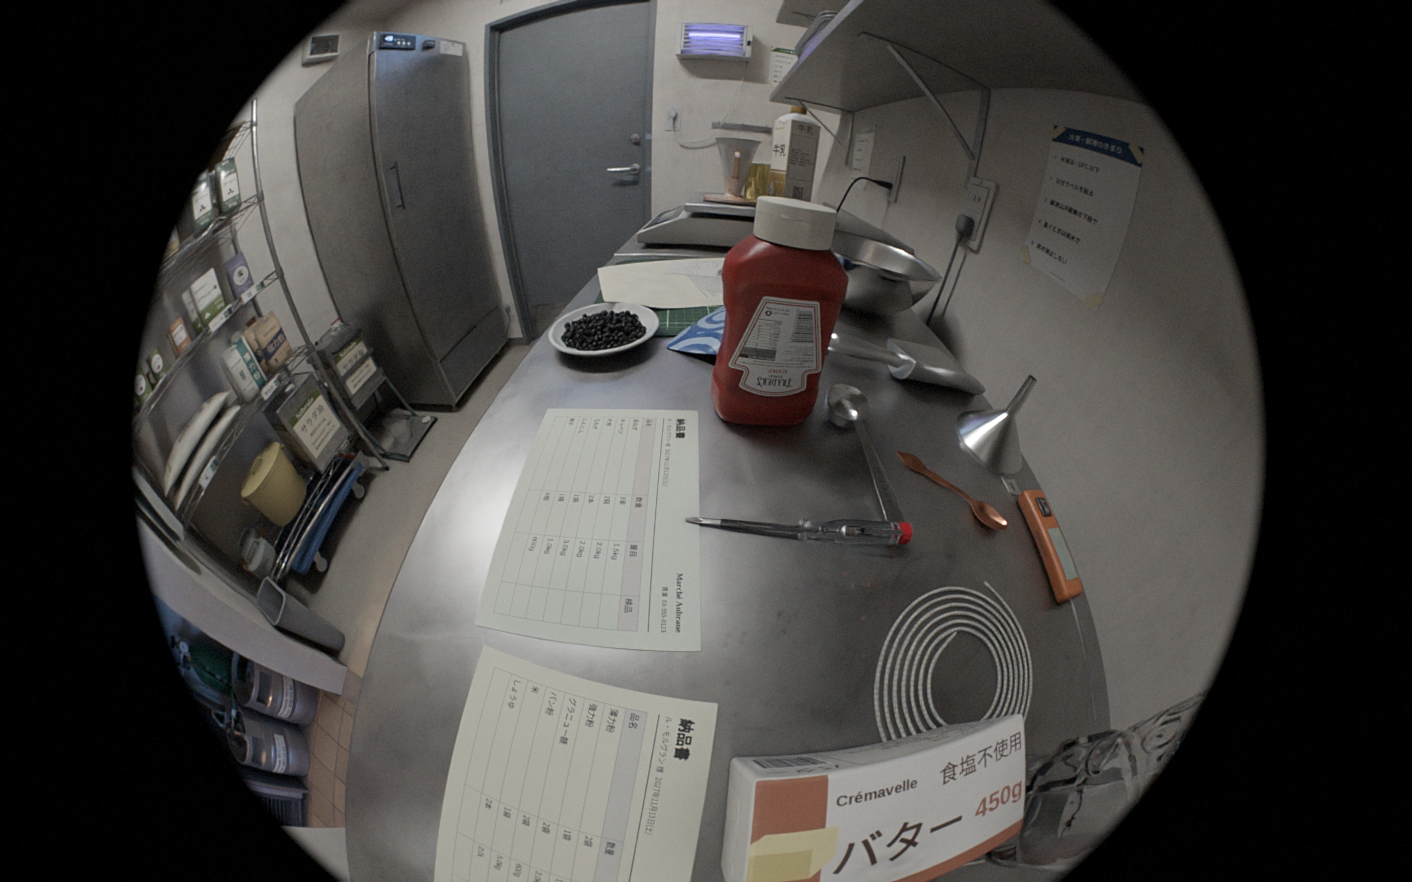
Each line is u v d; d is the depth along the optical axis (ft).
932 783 0.198
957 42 0.376
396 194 2.338
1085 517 0.631
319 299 2.854
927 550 0.639
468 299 4.518
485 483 0.713
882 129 1.761
